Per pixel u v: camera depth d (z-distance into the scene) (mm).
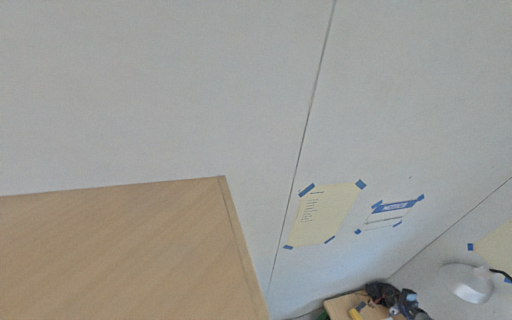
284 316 1515
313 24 284
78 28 229
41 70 246
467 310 1053
